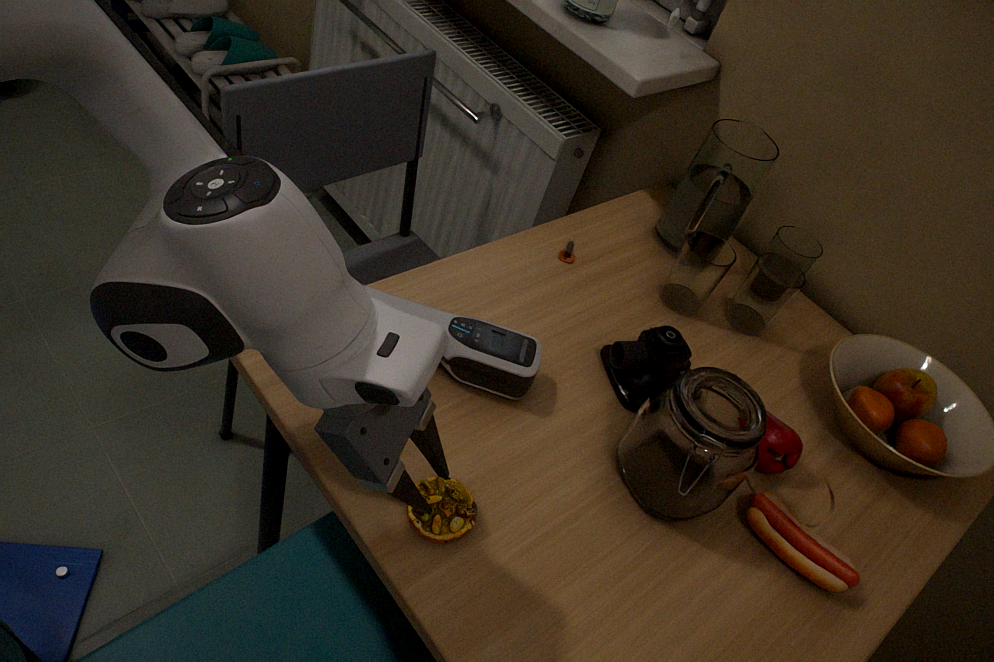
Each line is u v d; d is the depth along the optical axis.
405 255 1.398
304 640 0.883
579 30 1.076
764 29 1.063
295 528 1.455
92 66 0.460
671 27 1.074
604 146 1.357
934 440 0.901
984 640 1.117
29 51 0.400
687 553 0.763
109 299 0.478
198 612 0.874
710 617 0.720
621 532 0.760
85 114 2.152
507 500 0.752
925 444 0.897
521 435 0.813
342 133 1.167
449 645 0.638
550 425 0.833
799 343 1.051
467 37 1.425
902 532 0.857
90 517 1.370
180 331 0.475
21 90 2.152
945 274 0.988
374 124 1.204
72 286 1.719
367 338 0.520
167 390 1.594
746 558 0.777
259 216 0.436
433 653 0.646
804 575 0.764
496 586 0.686
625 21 1.145
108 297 0.478
